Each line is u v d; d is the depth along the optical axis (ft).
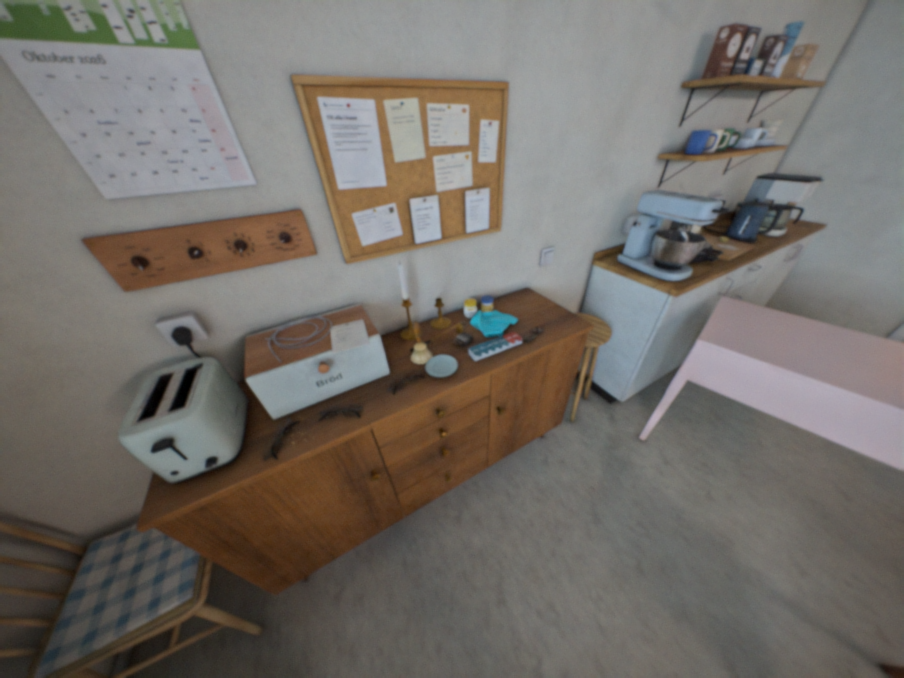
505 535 4.397
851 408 3.338
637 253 5.039
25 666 2.646
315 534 3.234
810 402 3.574
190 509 2.202
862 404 3.260
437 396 3.012
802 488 4.818
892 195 6.170
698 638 3.469
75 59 1.757
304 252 2.903
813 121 6.729
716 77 4.069
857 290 6.985
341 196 2.830
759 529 4.361
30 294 2.165
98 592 2.816
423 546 4.313
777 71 4.704
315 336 2.920
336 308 3.430
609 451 5.460
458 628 3.599
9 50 1.641
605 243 5.439
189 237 2.410
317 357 2.681
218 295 2.767
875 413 3.220
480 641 3.503
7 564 2.779
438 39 2.605
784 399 3.745
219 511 2.388
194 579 2.887
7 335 2.213
